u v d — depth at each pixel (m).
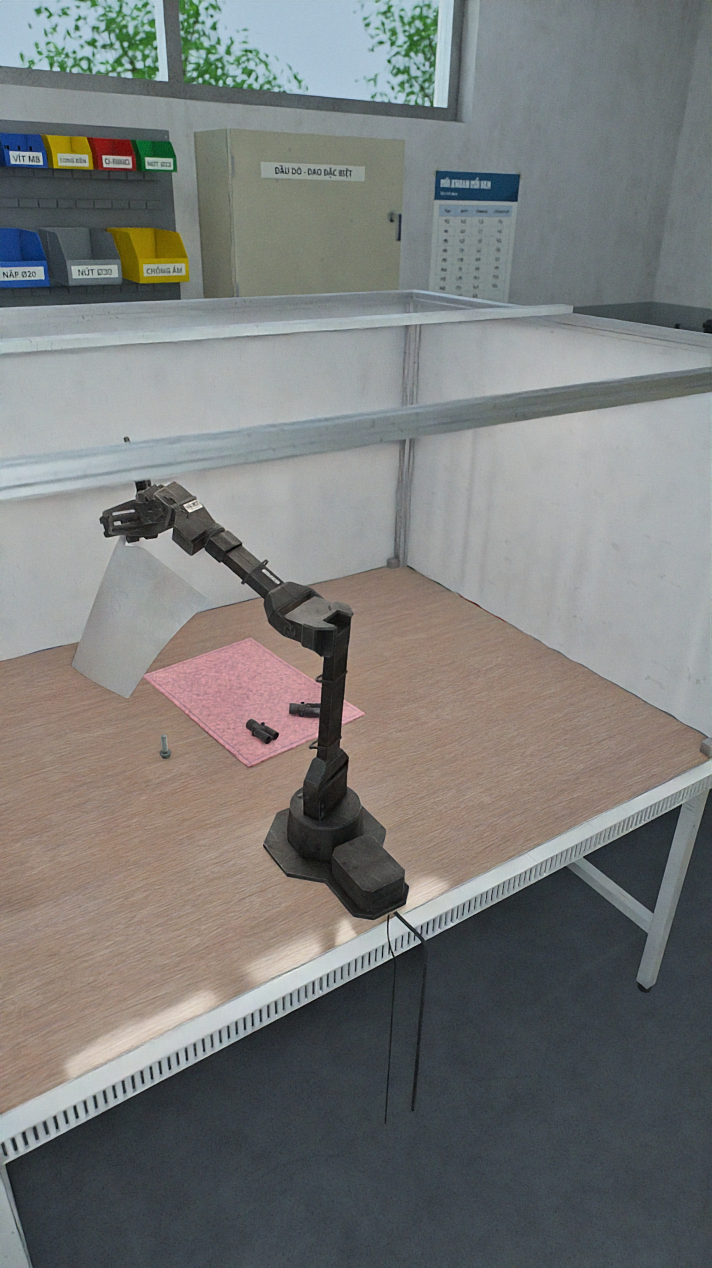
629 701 1.884
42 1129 1.020
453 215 3.085
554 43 3.033
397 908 1.319
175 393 1.969
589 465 1.861
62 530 1.953
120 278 2.278
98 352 1.836
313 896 1.340
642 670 1.875
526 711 1.839
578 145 3.278
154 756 1.667
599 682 1.957
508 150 3.106
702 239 3.595
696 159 3.530
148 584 1.615
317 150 2.457
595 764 1.670
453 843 1.456
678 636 1.769
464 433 2.191
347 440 0.891
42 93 2.220
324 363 2.158
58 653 2.033
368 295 2.107
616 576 1.870
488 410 0.984
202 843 1.445
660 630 1.803
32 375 1.781
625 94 3.306
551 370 1.886
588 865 2.151
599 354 1.762
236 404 2.066
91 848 1.429
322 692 1.290
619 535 1.835
